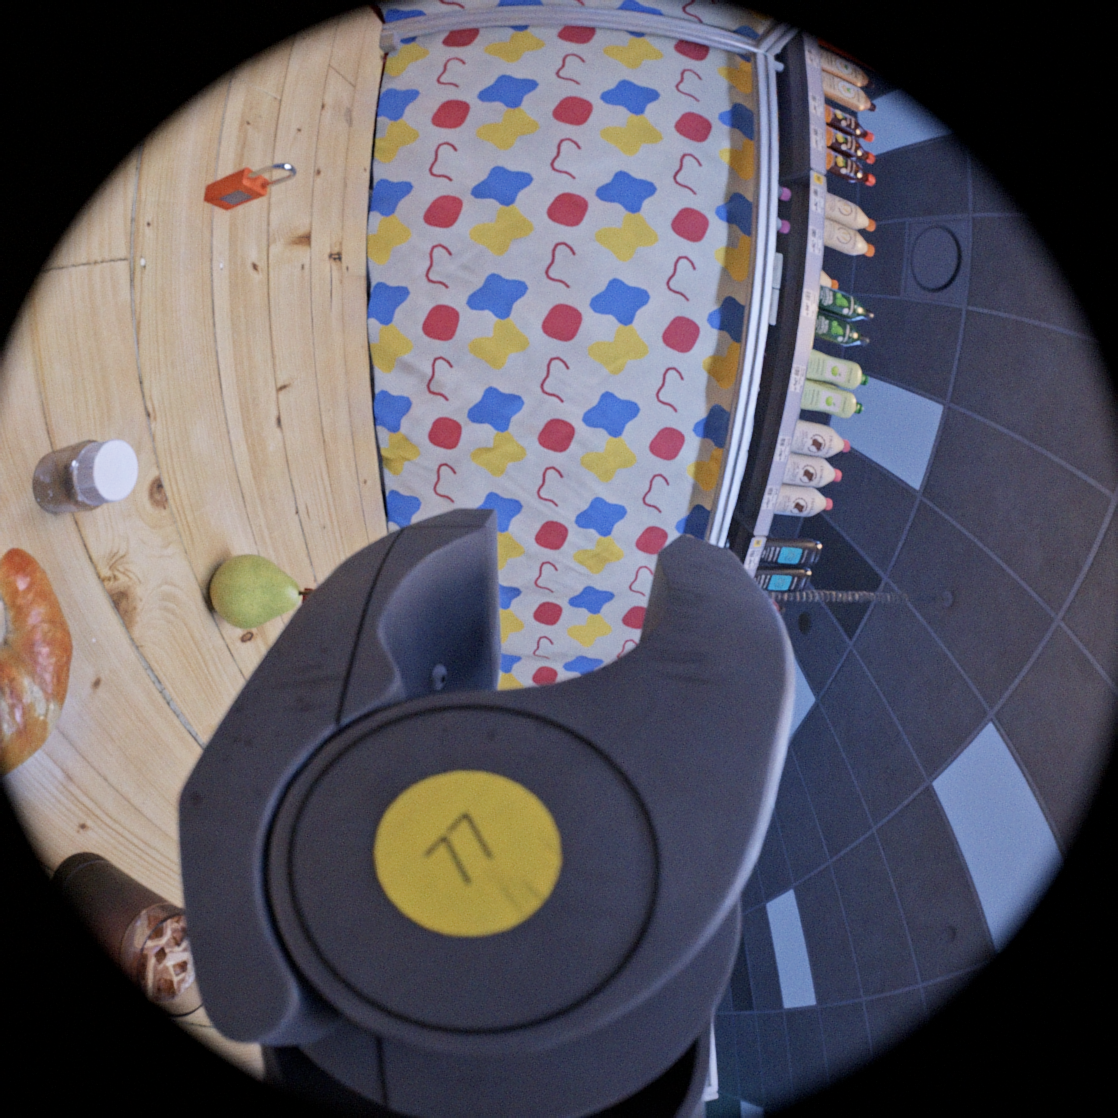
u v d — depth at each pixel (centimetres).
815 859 239.0
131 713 19.7
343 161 34.9
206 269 22.0
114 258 12.2
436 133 40.2
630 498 75.4
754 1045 190.6
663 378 64.0
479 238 50.8
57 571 13.7
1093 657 66.0
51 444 12.1
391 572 7.5
